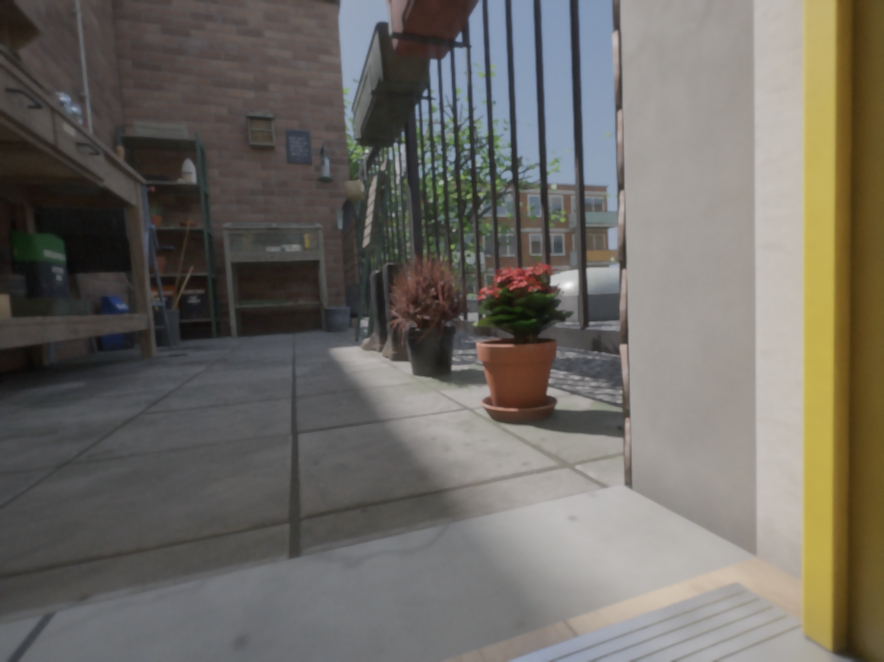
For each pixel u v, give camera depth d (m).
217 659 0.252
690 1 0.339
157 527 0.415
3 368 1.843
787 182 0.283
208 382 1.275
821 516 0.228
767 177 0.295
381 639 0.261
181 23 3.589
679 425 0.378
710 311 0.342
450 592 0.300
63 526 0.427
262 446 0.646
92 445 0.706
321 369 1.421
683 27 0.347
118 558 0.365
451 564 0.331
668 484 0.394
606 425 0.660
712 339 0.342
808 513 0.234
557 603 0.283
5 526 0.433
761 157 0.298
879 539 0.215
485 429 0.674
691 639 0.242
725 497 0.342
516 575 0.314
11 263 1.952
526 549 0.346
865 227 0.211
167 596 0.311
